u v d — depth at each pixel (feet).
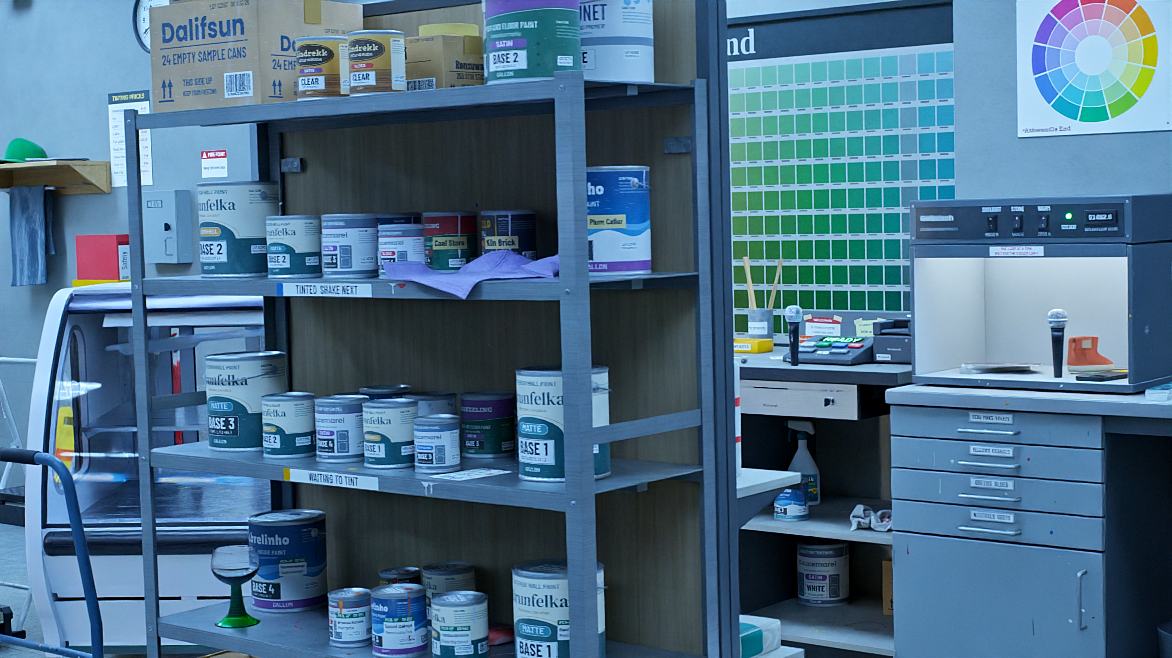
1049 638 15.218
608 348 11.639
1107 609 14.964
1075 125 16.782
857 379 17.096
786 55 26.270
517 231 11.556
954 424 15.635
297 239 11.768
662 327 11.358
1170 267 15.495
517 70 10.294
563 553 11.994
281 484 13.620
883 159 25.395
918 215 16.051
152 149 25.232
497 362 12.244
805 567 19.168
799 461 19.168
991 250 15.638
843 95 25.725
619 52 10.708
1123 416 14.746
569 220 10.054
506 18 10.301
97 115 25.954
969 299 16.936
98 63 25.858
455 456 11.171
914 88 25.018
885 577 18.631
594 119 11.583
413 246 11.206
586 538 10.176
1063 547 15.235
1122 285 16.316
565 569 10.846
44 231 26.416
